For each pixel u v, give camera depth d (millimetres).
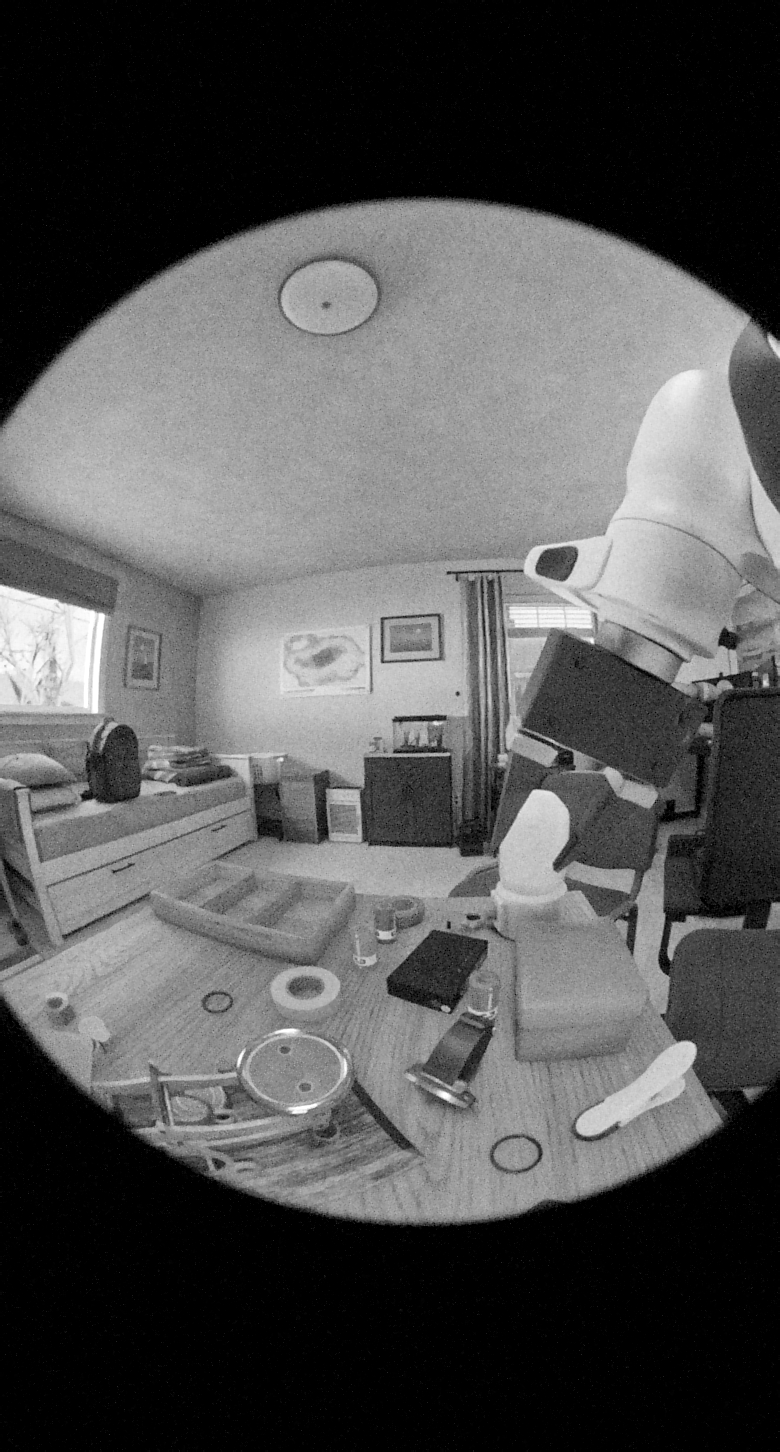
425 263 497
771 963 365
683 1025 325
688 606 132
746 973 383
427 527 2447
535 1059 170
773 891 491
